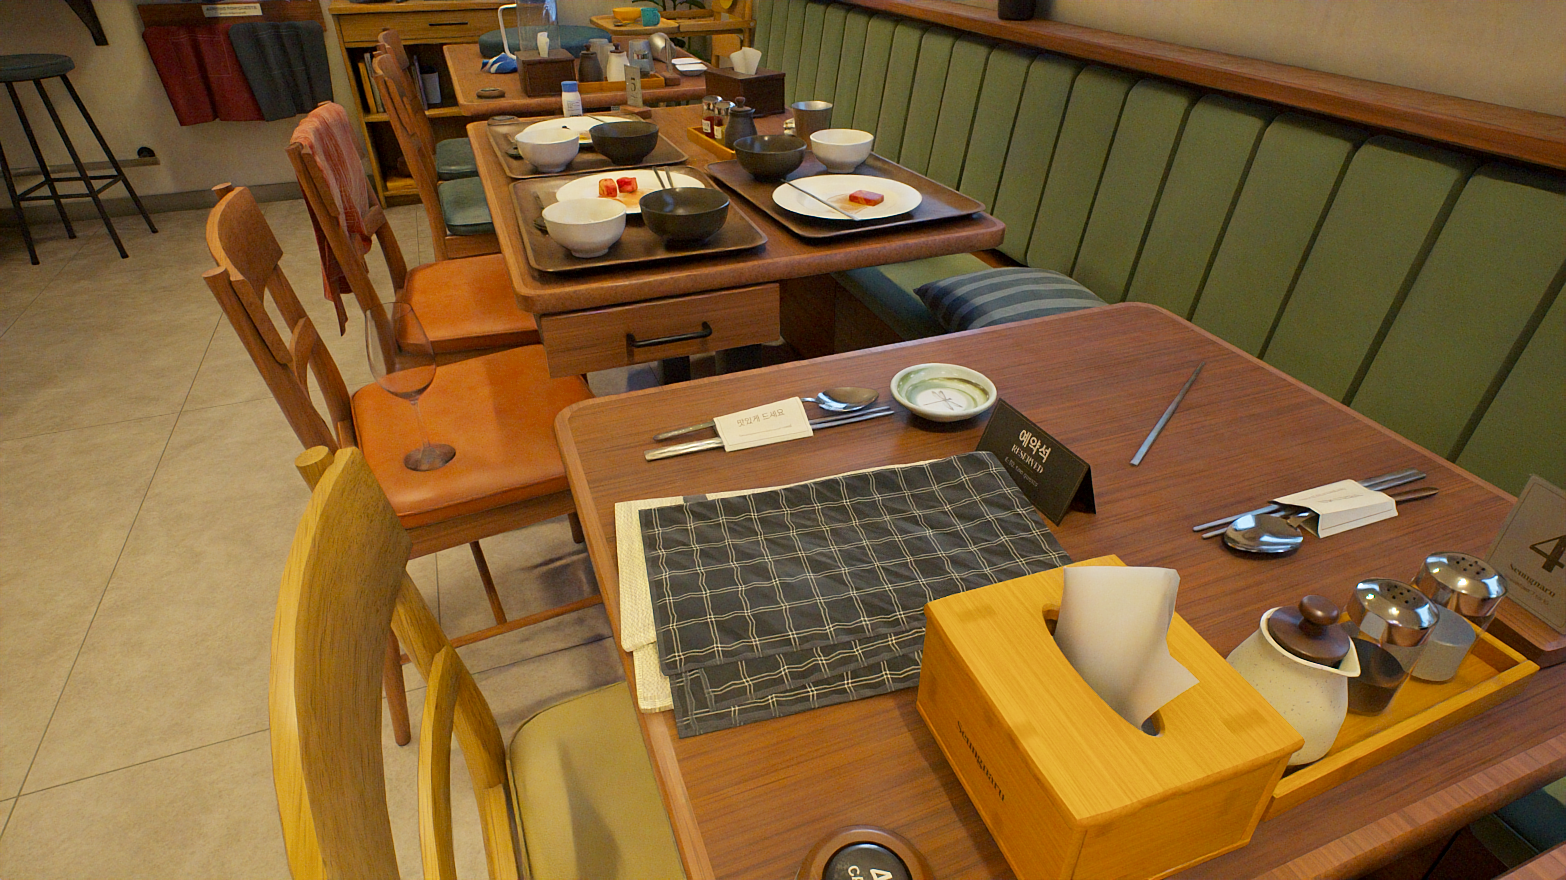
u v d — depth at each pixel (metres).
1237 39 1.385
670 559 0.576
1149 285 1.468
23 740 1.343
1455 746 0.474
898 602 0.542
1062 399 0.802
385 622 0.604
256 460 2.011
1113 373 0.846
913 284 1.770
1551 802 0.759
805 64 2.676
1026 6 1.752
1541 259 0.948
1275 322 1.266
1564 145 0.903
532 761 0.786
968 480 0.642
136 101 3.373
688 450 0.720
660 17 3.261
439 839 0.574
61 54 3.219
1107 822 0.352
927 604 0.452
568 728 0.815
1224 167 1.309
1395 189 1.084
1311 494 0.665
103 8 3.197
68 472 1.968
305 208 3.639
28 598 1.614
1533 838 0.736
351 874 0.376
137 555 1.720
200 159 3.548
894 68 2.186
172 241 3.288
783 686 0.499
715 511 0.615
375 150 3.663
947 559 0.577
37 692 1.424
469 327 1.578
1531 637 0.516
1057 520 0.640
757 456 0.720
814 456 0.720
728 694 0.494
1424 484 0.687
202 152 3.538
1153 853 0.390
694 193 1.182
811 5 2.613
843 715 0.492
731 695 0.493
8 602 1.605
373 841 0.437
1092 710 0.393
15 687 1.433
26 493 1.898
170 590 1.633
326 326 2.639
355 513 0.601
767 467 0.706
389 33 2.547
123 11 3.222
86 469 1.978
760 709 0.490
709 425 0.746
